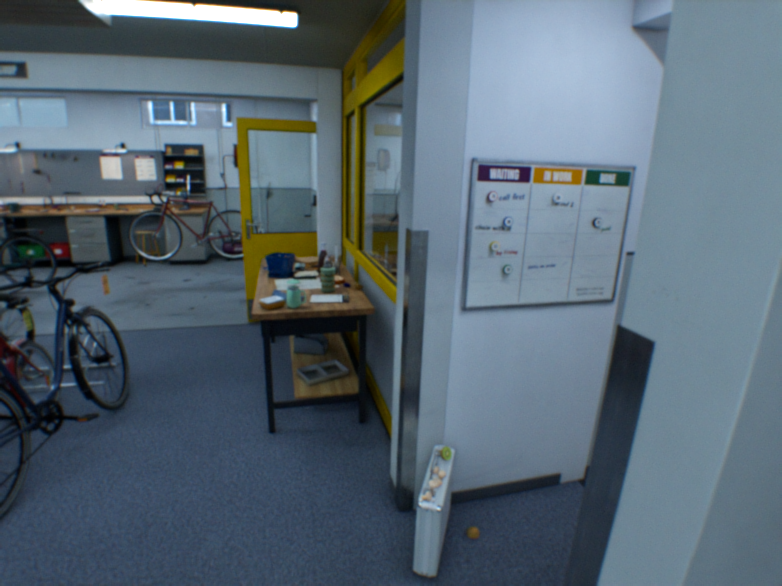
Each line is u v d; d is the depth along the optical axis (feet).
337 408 9.617
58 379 7.664
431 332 5.938
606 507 2.243
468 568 5.705
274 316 7.847
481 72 5.136
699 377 1.712
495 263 5.853
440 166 5.333
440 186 5.403
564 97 5.480
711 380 1.660
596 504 2.319
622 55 5.516
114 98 21.912
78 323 8.387
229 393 10.100
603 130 5.744
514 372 6.476
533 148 5.568
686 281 1.757
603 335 6.713
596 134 5.735
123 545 5.834
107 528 6.102
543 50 5.244
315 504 6.786
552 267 6.096
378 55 12.397
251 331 14.019
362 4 7.542
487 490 6.959
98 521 6.216
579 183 5.837
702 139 1.650
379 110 19.784
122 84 11.269
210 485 7.102
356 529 6.321
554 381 6.719
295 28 8.926
